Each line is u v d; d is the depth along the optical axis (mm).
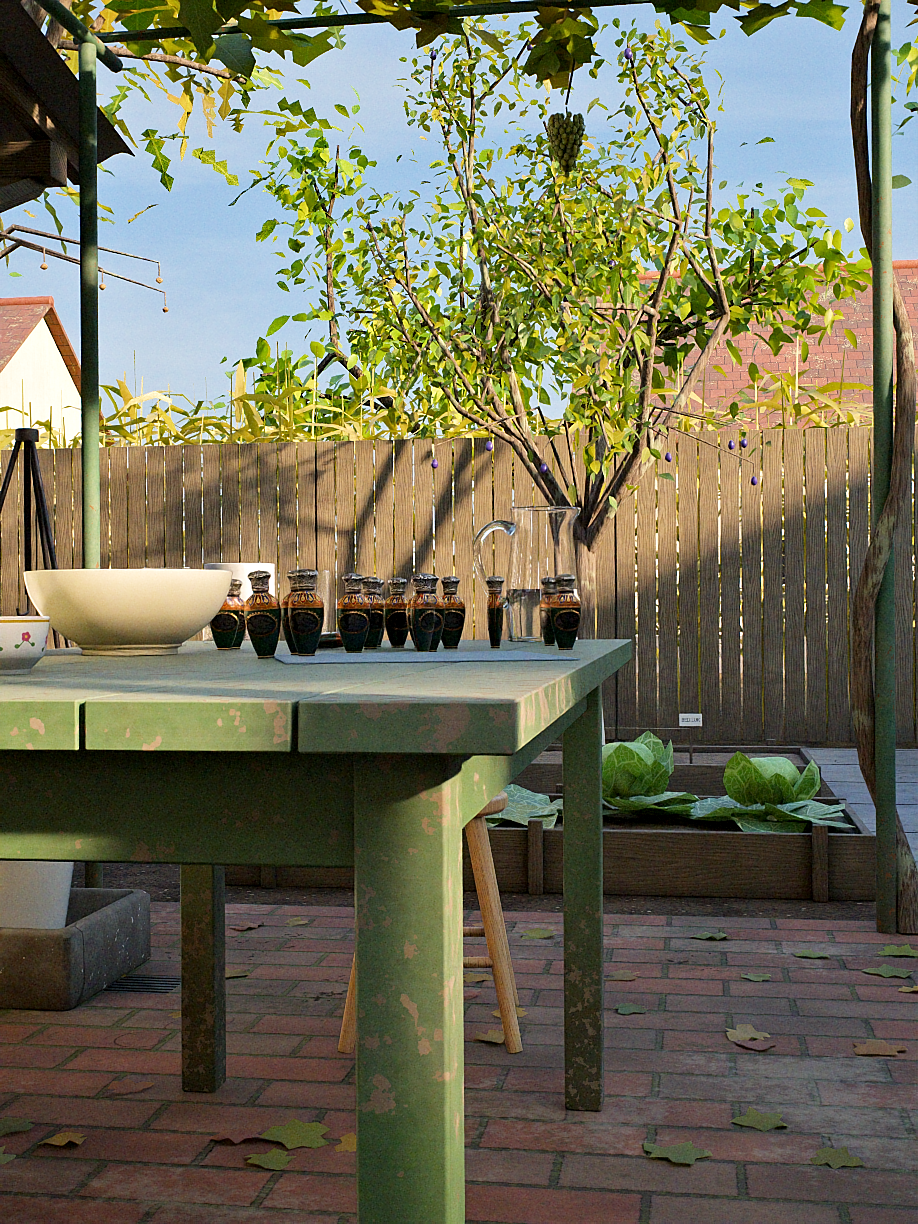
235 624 1947
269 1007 2946
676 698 8342
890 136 3571
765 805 4186
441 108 7059
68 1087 2461
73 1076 2519
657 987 3080
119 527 8889
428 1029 900
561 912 3844
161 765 949
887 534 3514
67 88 4019
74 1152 2165
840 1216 1919
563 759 2330
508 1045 2637
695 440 8319
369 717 854
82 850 958
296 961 3330
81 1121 2296
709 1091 2417
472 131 7155
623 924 3693
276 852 936
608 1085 2451
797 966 3251
